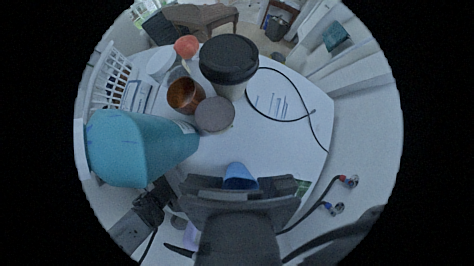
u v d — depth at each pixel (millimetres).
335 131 293
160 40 737
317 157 262
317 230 142
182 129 147
